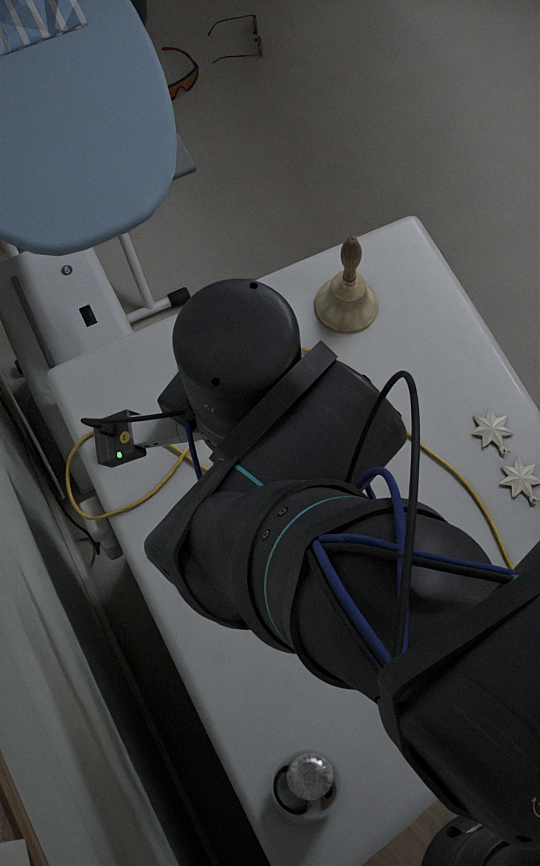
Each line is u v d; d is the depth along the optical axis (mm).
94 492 2230
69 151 1482
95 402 1375
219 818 1993
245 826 1987
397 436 851
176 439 1013
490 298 2385
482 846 944
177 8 2702
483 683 464
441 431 1357
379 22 2679
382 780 1204
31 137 1492
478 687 464
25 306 1841
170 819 1488
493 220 2459
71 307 1871
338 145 2537
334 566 585
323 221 2460
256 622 688
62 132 1494
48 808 631
